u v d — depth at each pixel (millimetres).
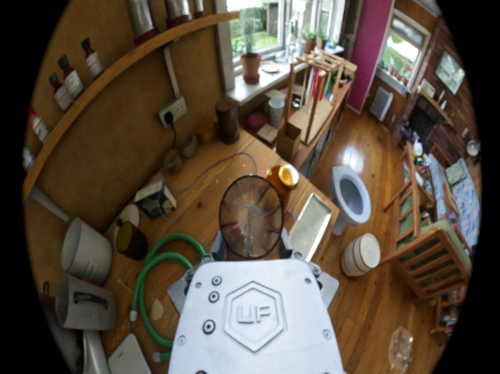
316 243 321
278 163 460
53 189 146
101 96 224
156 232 358
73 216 230
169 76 375
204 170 462
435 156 1099
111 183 348
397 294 772
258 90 585
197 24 226
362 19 1225
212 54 462
